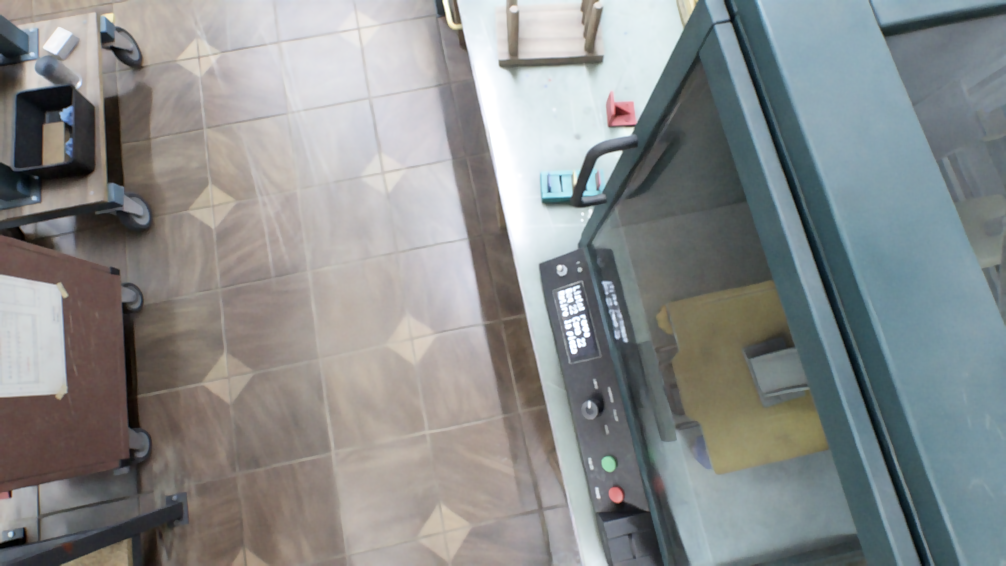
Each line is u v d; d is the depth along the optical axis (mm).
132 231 1555
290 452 1420
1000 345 178
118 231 1555
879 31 205
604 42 768
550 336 672
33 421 1046
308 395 1453
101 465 1193
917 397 174
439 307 1510
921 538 179
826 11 207
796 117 198
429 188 1590
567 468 637
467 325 1498
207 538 1371
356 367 1471
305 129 1631
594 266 571
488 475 1409
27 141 1326
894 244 186
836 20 206
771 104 213
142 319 1497
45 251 1160
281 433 1430
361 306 1509
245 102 1650
